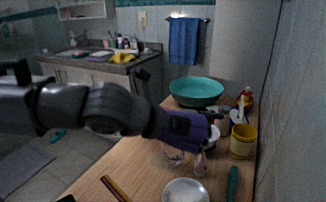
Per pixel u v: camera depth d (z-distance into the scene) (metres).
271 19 0.677
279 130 0.333
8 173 1.267
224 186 0.425
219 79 0.901
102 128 0.239
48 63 1.500
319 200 0.123
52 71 1.539
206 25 1.199
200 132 0.314
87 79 1.332
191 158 0.511
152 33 1.413
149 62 1.315
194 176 0.454
